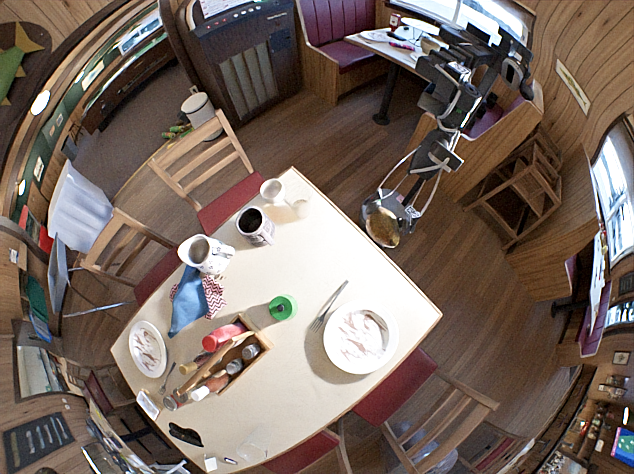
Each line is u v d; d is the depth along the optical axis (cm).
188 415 50.5
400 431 96.9
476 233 146.6
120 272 82.1
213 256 55.5
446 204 153.9
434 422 106.7
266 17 97.6
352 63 145.7
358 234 68.6
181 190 90.0
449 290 135.2
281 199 69.1
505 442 53.5
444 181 148.7
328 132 175.0
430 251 143.5
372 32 112.4
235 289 64.1
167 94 213.5
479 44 31.0
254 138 175.3
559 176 82.5
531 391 99.0
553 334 114.3
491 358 117.9
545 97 78.1
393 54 103.1
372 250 67.0
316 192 73.1
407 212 135.0
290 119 180.9
